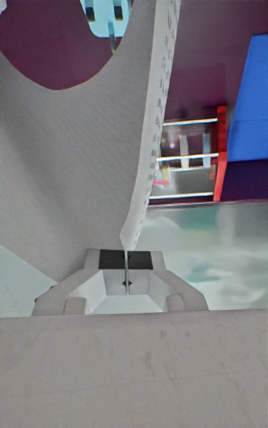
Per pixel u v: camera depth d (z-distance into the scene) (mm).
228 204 557
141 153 70
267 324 64
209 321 62
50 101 163
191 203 537
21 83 148
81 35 232
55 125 148
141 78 140
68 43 239
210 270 589
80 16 215
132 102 146
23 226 60
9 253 615
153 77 60
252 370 53
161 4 52
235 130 397
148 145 75
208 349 55
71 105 171
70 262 87
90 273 80
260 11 216
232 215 561
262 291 590
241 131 401
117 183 138
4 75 124
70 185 124
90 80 181
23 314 645
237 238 570
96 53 251
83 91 178
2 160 59
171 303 74
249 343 58
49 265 71
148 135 71
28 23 219
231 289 594
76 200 121
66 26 223
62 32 228
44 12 210
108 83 173
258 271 581
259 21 225
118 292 97
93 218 123
